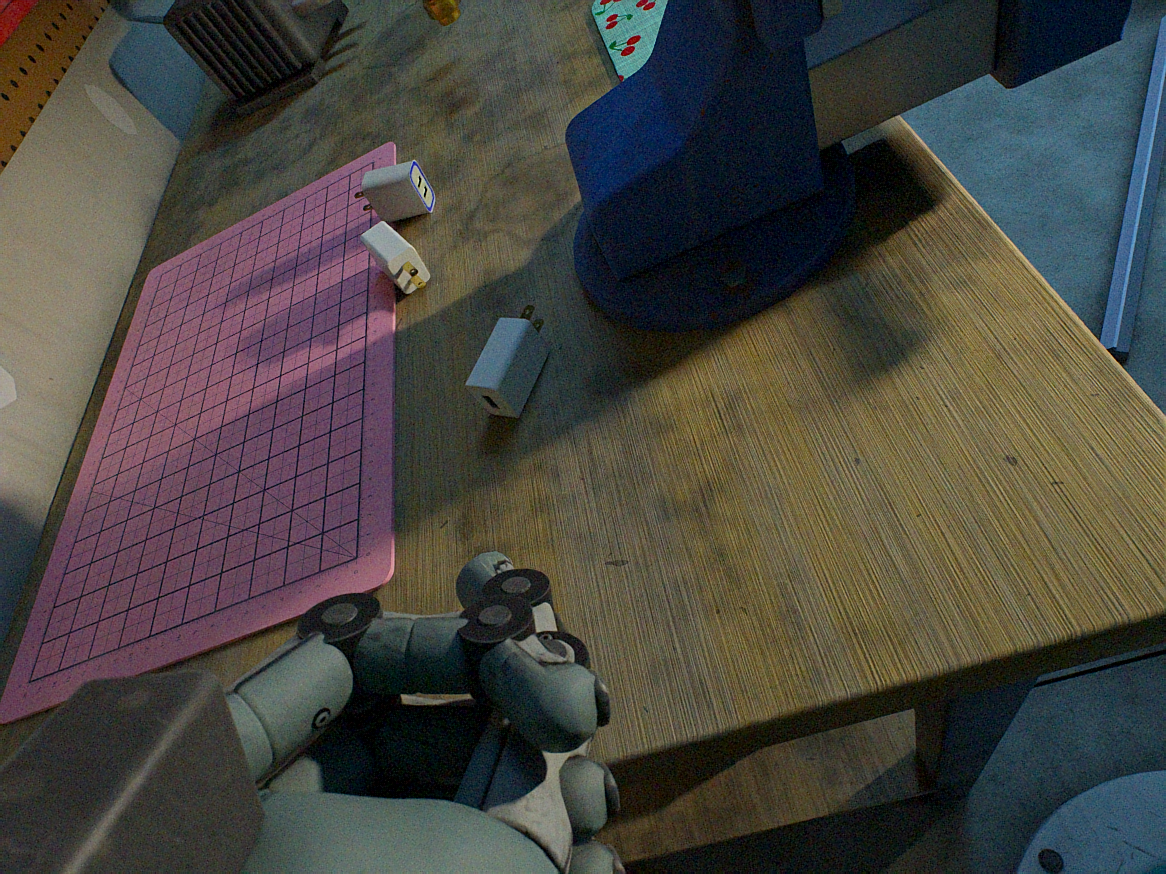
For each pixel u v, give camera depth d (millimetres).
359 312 503
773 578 284
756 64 293
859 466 294
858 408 308
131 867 52
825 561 279
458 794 106
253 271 604
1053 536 251
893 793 814
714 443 329
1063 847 833
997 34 320
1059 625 236
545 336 415
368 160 627
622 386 370
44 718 417
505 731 114
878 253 349
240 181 731
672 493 324
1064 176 1376
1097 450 260
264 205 675
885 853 934
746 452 320
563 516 342
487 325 443
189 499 467
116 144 765
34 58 668
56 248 640
